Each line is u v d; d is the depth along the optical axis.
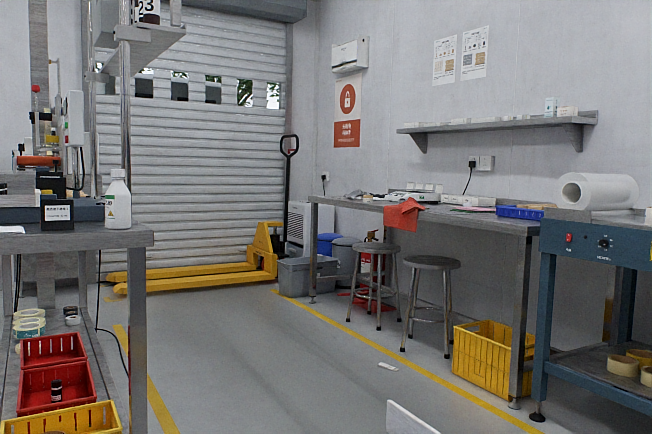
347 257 3.948
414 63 3.578
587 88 2.476
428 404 2.078
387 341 2.813
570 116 2.340
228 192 4.434
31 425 1.345
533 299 2.777
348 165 4.358
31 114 2.012
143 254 1.216
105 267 3.991
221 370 2.363
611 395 1.713
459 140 3.223
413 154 3.614
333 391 2.174
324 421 1.918
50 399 1.600
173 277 4.223
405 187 3.701
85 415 1.410
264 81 4.508
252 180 4.532
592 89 2.454
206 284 3.796
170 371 2.337
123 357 2.488
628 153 2.315
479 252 3.105
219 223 4.421
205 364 2.428
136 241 1.190
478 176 3.094
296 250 4.467
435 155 3.417
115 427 1.352
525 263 1.994
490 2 2.978
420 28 3.513
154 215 4.143
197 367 2.391
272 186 4.648
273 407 2.018
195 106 4.214
